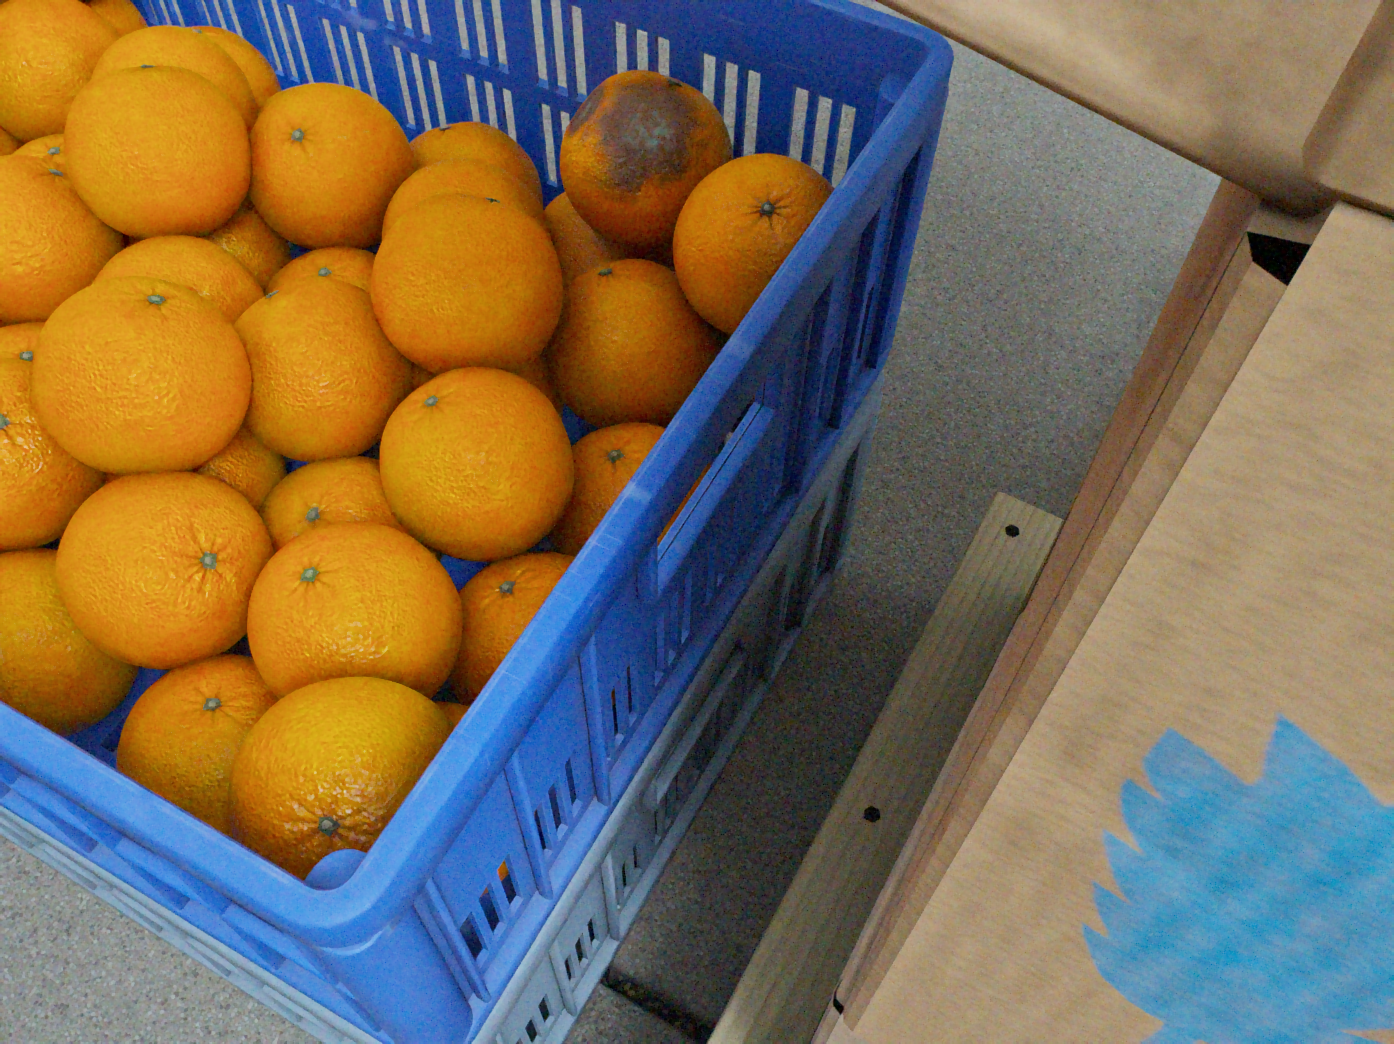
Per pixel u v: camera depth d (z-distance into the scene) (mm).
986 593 664
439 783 331
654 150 532
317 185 560
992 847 183
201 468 516
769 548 572
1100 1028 216
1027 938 202
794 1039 544
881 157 461
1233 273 94
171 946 679
